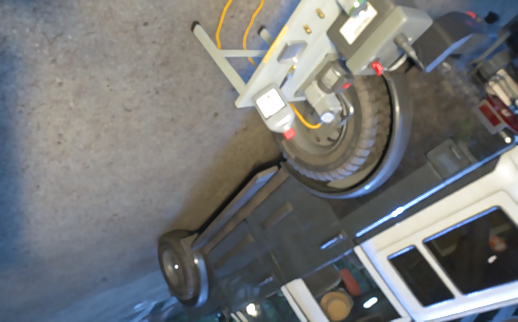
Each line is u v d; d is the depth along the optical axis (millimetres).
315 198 2534
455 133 1744
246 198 3033
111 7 1362
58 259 3425
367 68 1242
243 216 3251
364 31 1182
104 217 3079
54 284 4055
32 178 2076
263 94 1444
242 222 3276
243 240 3303
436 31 1622
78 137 1945
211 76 2058
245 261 3358
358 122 1971
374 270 2322
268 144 3458
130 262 4834
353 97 1964
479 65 1686
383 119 1974
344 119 1541
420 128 1871
